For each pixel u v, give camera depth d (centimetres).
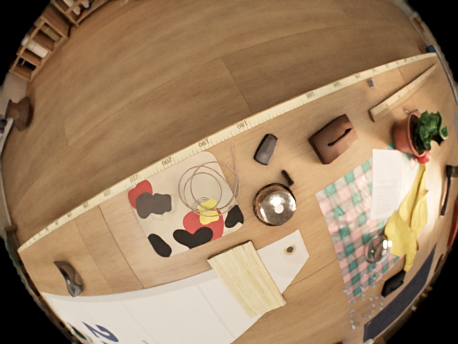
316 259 47.3
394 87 48.9
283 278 47.1
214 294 47.0
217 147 48.2
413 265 46.7
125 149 110.4
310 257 47.4
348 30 113.4
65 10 77.4
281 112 48.5
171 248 47.3
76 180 109.7
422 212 47.2
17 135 110.9
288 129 48.4
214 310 46.8
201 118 110.9
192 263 47.3
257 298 46.2
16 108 81.5
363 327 45.8
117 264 47.2
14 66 56.3
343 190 47.8
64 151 110.3
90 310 46.2
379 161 48.0
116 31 113.2
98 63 112.3
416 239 46.2
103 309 46.4
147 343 45.9
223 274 46.2
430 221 47.3
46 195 109.3
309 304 46.8
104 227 47.6
